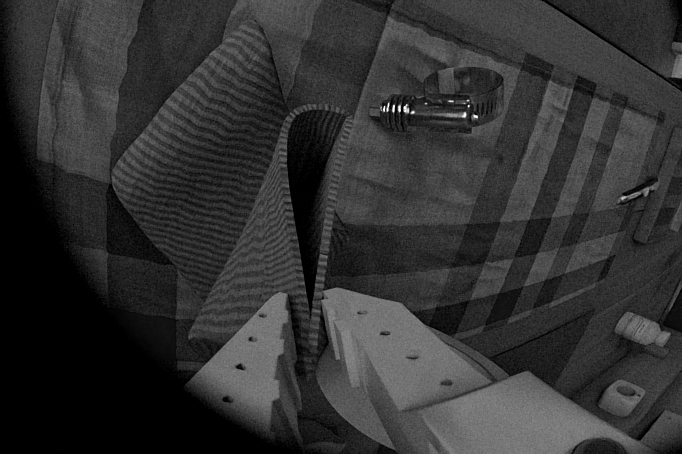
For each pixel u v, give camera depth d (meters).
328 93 0.192
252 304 0.082
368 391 0.059
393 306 0.076
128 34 0.124
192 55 0.145
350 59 0.199
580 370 0.524
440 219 0.252
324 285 0.083
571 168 0.357
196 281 0.137
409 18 0.221
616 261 0.497
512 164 0.296
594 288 0.463
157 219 0.124
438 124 0.196
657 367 0.661
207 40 0.149
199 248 0.140
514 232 0.310
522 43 0.290
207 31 0.149
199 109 0.134
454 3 0.244
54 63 0.099
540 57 0.306
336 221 0.192
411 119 0.198
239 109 0.146
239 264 0.102
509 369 0.348
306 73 0.183
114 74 0.120
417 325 0.069
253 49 0.147
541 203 0.331
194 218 0.138
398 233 0.228
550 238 0.353
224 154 0.144
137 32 0.127
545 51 0.309
